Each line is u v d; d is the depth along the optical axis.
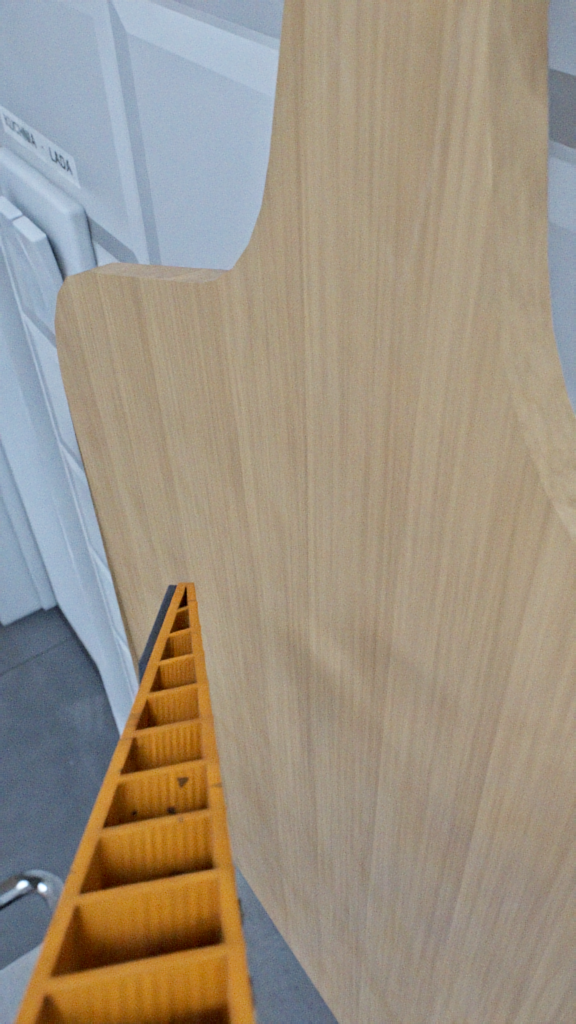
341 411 0.144
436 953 0.221
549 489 0.107
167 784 0.103
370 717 0.190
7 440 1.493
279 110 0.122
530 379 0.106
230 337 0.167
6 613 1.822
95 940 0.083
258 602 0.225
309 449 0.161
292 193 0.128
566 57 0.128
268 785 0.301
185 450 0.220
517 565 0.119
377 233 0.115
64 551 0.660
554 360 0.108
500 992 0.194
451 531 0.130
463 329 0.108
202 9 0.205
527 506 0.111
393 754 0.188
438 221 0.104
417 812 0.190
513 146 0.094
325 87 0.111
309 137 0.118
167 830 0.093
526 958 0.173
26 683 1.726
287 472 0.174
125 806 0.101
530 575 0.117
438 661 0.151
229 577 0.237
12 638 1.813
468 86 0.091
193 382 0.194
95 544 0.615
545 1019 0.178
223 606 0.254
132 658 0.406
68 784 1.557
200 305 0.173
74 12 0.267
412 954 0.240
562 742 0.128
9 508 1.655
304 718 0.232
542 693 0.127
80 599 0.697
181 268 0.192
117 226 0.313
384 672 0.173
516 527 0.115
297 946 0.389
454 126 0.095
